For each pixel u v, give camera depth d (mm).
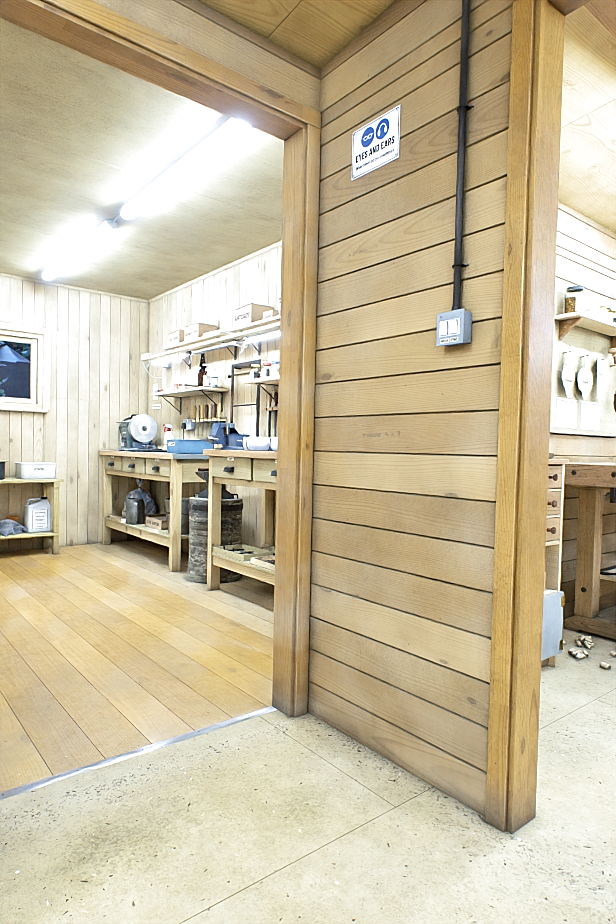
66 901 1168
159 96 2300
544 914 1162
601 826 1441
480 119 1470
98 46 1547
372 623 1775
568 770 1693
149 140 2634
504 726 1404
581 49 1917
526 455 1376
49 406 5035
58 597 3457
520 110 1366
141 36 1555
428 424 1603
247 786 1577
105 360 5335
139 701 2083
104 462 5265
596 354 3220
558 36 1390
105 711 1999
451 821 1447
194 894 1193
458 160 1491
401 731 1684
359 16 1748
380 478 1746
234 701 2101
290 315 1973
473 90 1486
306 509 1976
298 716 1992
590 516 2965
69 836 1361
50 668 2369
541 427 1413
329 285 1925
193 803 1497
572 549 3180
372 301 1770
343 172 1870
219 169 2895
